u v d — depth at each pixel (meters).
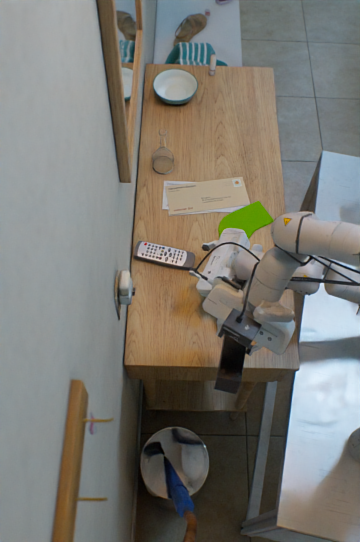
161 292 1.408
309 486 1.274
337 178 1.726
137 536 1.843
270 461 1.977
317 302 1.509
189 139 1.667
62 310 0.591
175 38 2.365
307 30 3.156
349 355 1.436
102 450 0.971
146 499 1.900
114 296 1.093
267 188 1.585
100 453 0.944
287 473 1.286
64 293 0.599
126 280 1.081
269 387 1.970
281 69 2.988
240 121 1.711
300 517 1.240
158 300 1.397
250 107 1.742
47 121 0.501
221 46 2.382
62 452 0.609
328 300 1.513
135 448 1.881
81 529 0.760
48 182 0.511
